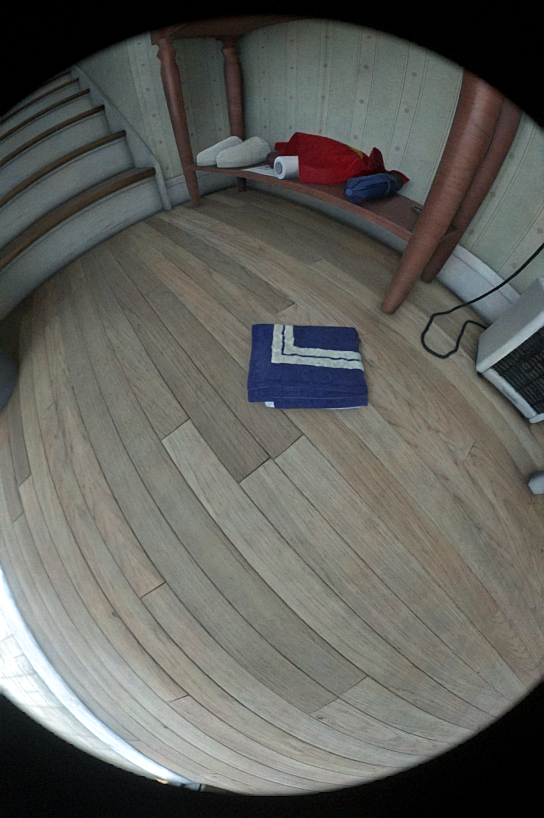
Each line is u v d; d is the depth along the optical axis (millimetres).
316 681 169
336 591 226
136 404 333
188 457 300
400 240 469
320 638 199
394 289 342
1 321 477
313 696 155
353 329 337
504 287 316
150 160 461
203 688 163
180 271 465
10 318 481
